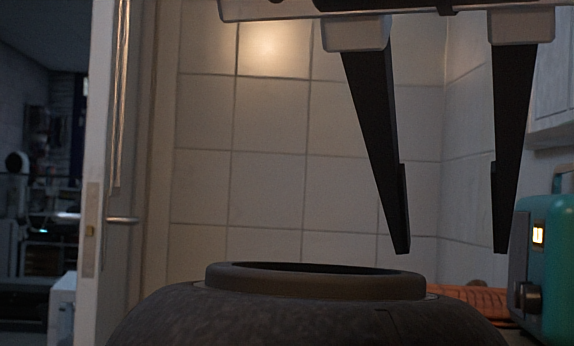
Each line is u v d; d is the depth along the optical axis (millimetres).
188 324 295
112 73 2144
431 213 2965
